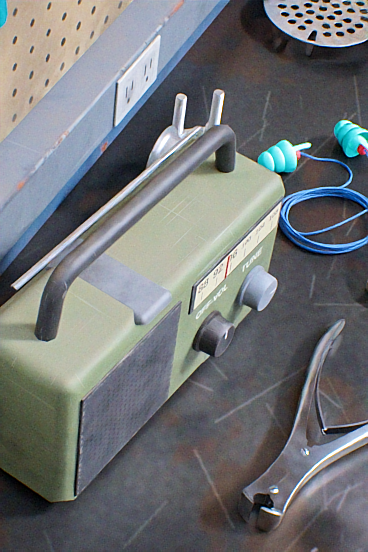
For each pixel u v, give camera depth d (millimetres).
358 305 1142
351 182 1249
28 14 986
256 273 1049
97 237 879
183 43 1258
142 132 1269
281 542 973
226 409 1051
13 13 962
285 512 991
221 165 1005
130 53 1149
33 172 1038
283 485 984
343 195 1231
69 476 937
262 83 1338
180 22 1225
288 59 1369
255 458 1022
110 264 934
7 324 888
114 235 887
